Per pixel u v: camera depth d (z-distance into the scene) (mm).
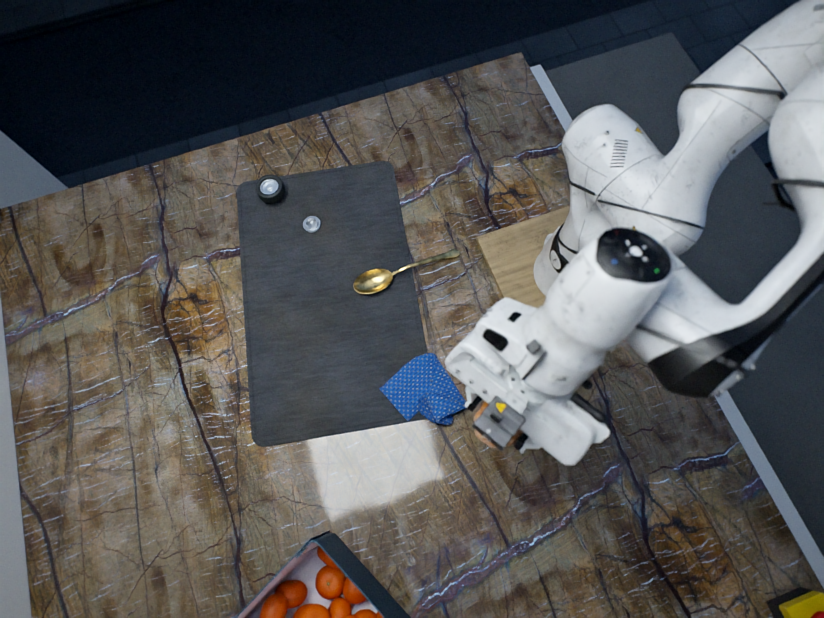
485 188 1152
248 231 1122
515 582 890
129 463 968
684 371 486
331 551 780
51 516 940
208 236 1125
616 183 710
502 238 1094
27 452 978
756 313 474
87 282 1093
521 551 906
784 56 593
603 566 896
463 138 1198
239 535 923
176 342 1045
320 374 1014
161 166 1187
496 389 625
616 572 892
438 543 913
